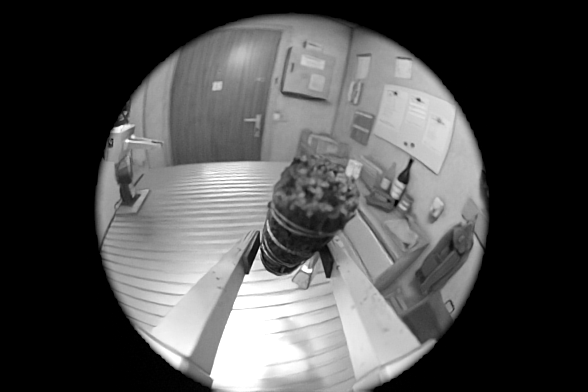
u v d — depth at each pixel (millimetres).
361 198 792
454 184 453
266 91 1097
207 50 647
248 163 806
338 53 918
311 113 1322
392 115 754
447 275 406
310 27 673
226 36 597
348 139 1260
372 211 715
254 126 1279
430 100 442
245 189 614
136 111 631
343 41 807
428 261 507
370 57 714
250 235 89
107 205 494
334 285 62
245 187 622
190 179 612
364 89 932
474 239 324
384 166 927
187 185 574
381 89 773
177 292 259
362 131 1058
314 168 55
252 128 1286
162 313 203
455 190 451
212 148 1287
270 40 748
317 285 361
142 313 178
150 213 412
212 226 446
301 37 763
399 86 609
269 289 326
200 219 455
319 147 1165
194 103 963
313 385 153
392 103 720
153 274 266
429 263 498
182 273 311
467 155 336
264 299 304
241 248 73
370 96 898
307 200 50
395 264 545
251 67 910
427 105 478
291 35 735
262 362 191
